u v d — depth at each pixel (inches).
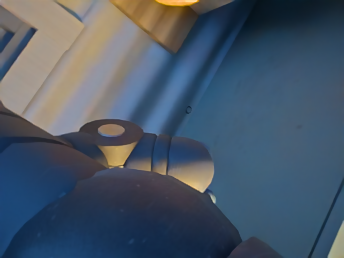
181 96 30.66
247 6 34.23
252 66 27.77
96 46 27.50
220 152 24.78
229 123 25.89
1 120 2.00
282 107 22.42
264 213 18.85
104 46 27.92
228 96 28.03
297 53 24.31
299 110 21.11
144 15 27.34
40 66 25.11
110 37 28.10
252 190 20.44
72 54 26.18
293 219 17.29
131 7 26.82
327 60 21.65
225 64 31.34
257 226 18.73
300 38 25.00
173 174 4.25
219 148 25.13
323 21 24.07
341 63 20.61
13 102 24.43
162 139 4.45
